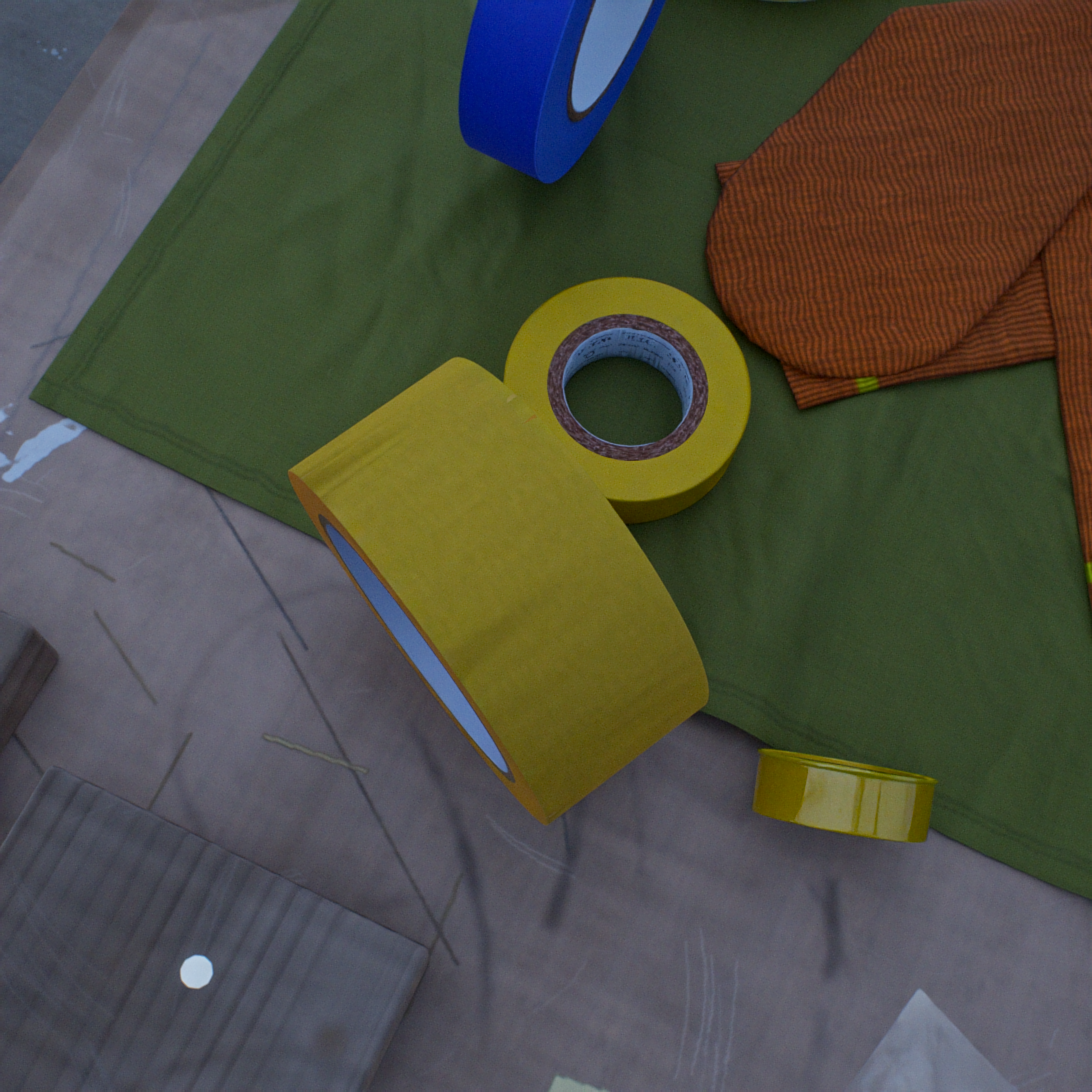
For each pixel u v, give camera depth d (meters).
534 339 0.448
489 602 0.329
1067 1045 0.413
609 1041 0.405
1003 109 0.498
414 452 0.344
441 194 0.485
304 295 0.470
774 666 0.433
